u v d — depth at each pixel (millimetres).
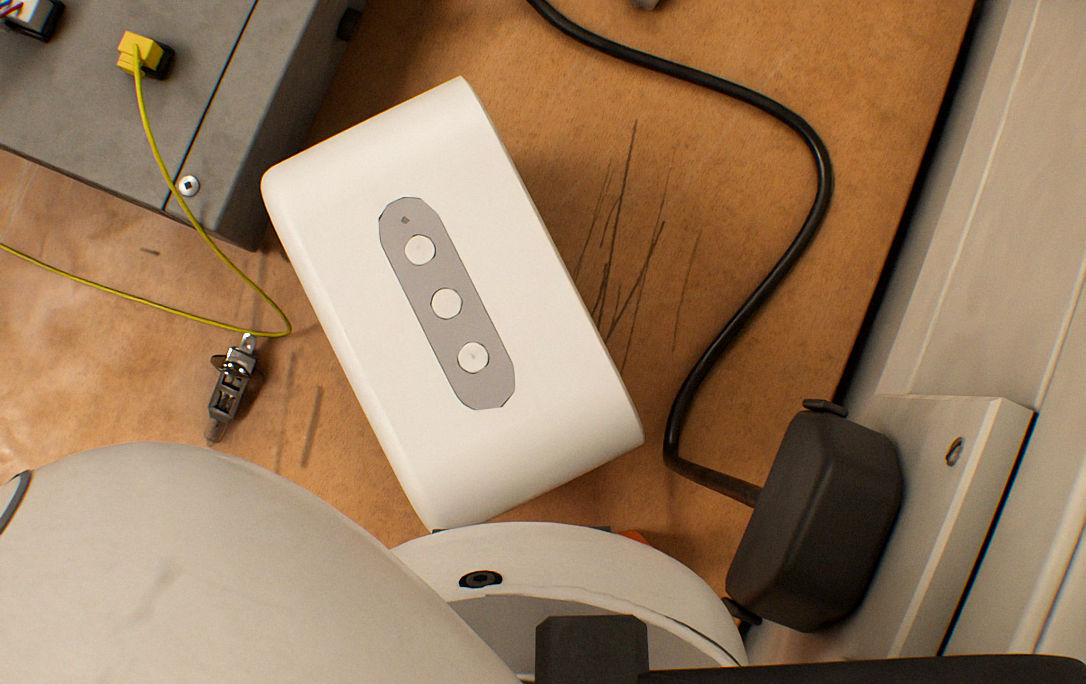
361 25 554
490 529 209
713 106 558
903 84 561
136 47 436
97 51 459
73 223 548
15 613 78
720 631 196
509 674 103
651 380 554
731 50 559
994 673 135
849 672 133
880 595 260
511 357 370
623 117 557
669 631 162
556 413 370
